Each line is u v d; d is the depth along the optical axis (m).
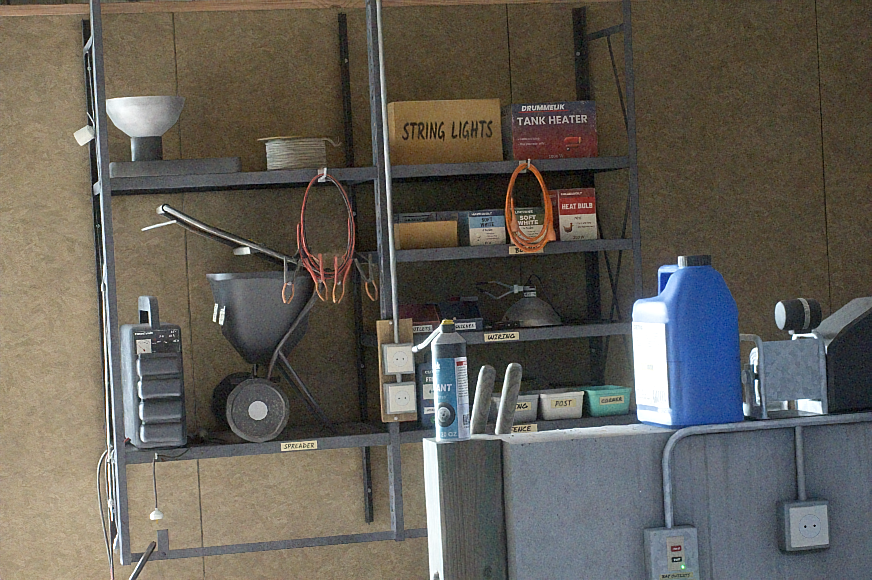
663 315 4.157
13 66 6.816
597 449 4.103
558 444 4.084
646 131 7.350
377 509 7.125
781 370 4.233
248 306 6.526
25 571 6.839
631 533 4.122
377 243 6.618
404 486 7.148
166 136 6.939
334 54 7.075
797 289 7.495
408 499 7.151
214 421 6.986
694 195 7.396
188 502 6.967
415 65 7.145
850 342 4.256
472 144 6.735
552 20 7.263
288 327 6.570
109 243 6.348
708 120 7.407
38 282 6.841
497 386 6.984
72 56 6.862
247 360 6.664
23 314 6.830
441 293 7.174
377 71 6.534
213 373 6.984
